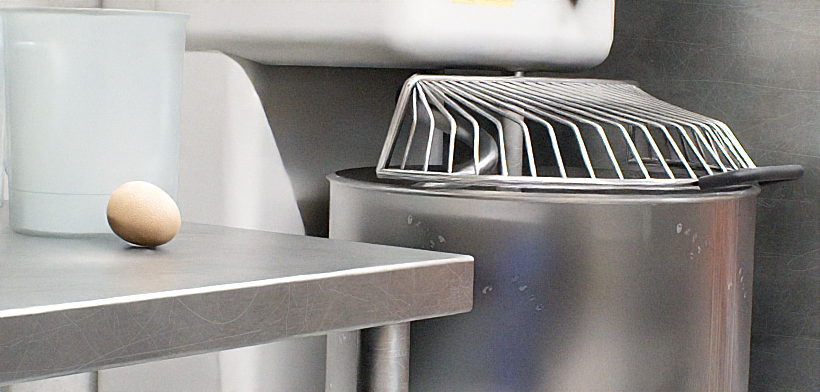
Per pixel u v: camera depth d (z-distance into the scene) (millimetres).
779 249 1648
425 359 1319
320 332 1008
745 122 1667
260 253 1103
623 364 1297
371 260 1080
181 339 918
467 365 1303
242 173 1512
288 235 1226
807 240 1627
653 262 1299
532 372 1290
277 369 1553
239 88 1506
